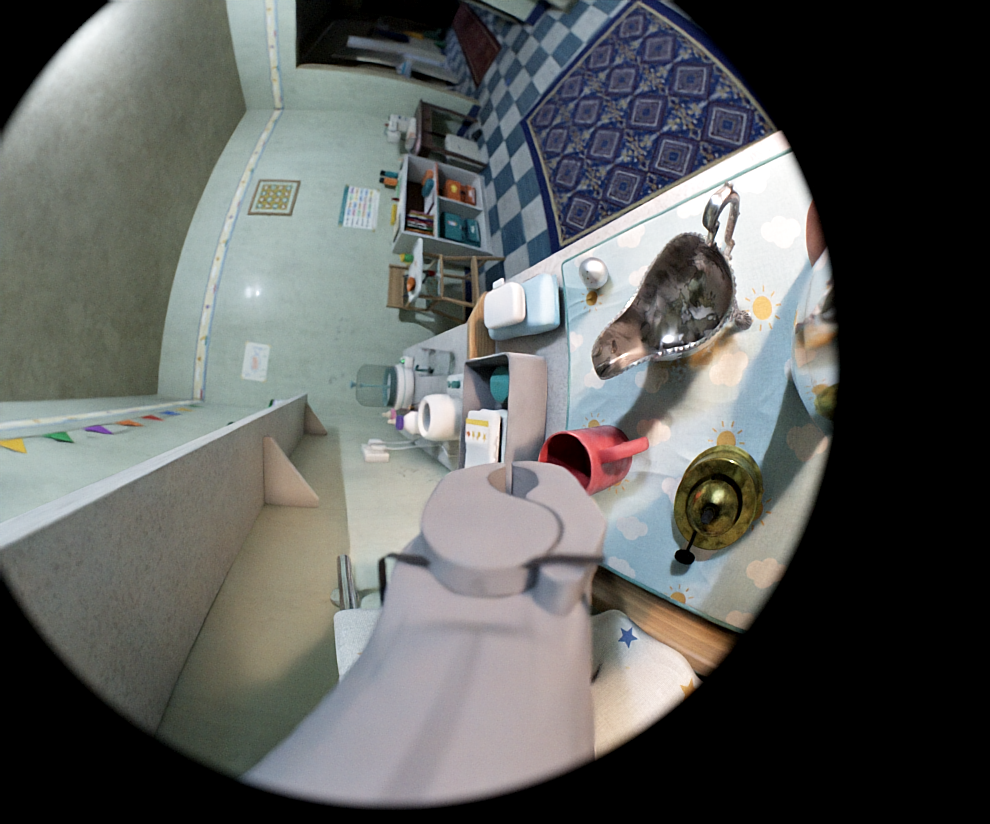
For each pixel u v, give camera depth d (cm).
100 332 95.8
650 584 11.8
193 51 72.9
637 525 16.9
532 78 117.0
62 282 59.7
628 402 22.3
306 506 47.2
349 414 201.6
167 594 10.2
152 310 150.9
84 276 75.6
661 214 16.6
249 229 195.2
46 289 49.4
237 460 32.3
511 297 41.3
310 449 93.3
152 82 60.8
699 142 30.5
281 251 200.5
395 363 213.8
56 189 37.5
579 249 33.6
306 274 203.9
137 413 90.7
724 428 10.1
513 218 174.1
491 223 206.5
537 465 11.4
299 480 47.5
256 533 34.2
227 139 190.8
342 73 171.4
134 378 133.4
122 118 57.2
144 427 73.9
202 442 23.1
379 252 220.0
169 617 9.1
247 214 194.8
